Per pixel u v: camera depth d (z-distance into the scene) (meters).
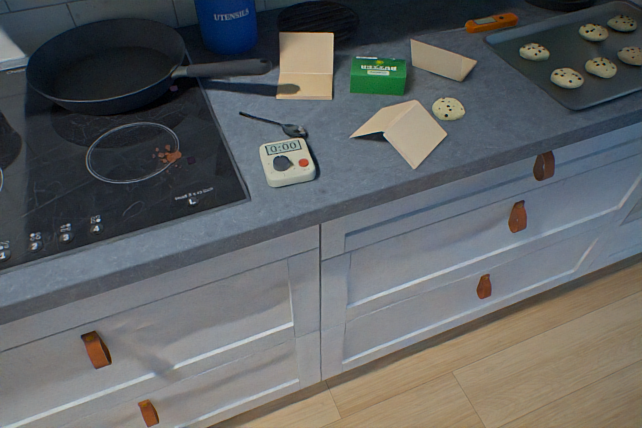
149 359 0.900
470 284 1.212
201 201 0.695
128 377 0.918
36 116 0.829
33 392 0.832
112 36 0.960
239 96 0.873
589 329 1.555
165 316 0.806
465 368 1.473
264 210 0.691
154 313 0.788
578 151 0.958
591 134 0.836
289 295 0.929
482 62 0.940
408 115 0.766
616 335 1.541
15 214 0.682
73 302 0.693
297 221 0.695
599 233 1.303
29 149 0.773
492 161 0.778
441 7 1.091
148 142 0.782
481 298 1.231
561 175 0.984
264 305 0.920
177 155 0.759
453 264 1.111
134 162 0.751
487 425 1.363
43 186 0.718
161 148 0.772
